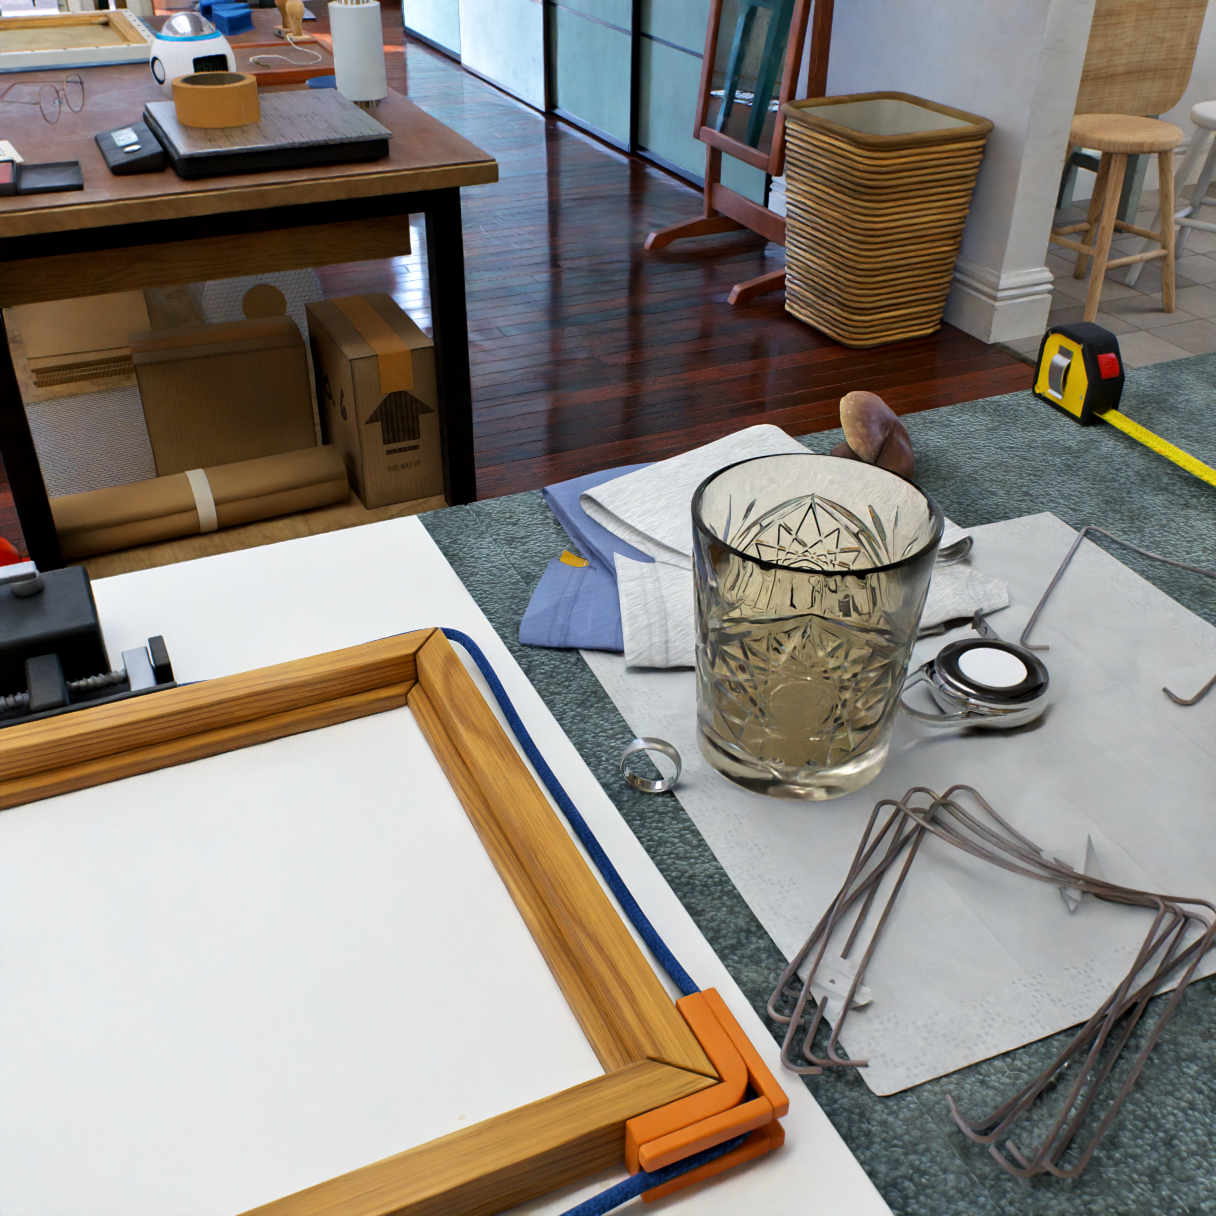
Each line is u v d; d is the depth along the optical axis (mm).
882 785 487
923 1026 394
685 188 4312
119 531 1785
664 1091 346
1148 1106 373
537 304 3377
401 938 416
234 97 1611
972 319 3203
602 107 4776
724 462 656
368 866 443
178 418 1946
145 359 1891
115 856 446
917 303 3114
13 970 404
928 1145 362
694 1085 347
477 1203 330
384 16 7162
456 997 396
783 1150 354
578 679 545
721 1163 345
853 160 2885
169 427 1948
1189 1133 366
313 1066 375
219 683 497
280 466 1870
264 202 1554
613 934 392
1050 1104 373
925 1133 365
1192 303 3425
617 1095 345
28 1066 374
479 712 483
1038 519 661
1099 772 494
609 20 4567
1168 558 632
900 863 453
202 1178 345
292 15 2249
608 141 4789
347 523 1900
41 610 520
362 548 622
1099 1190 351
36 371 2286
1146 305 3409
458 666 507
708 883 446
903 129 3192
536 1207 339
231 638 557
